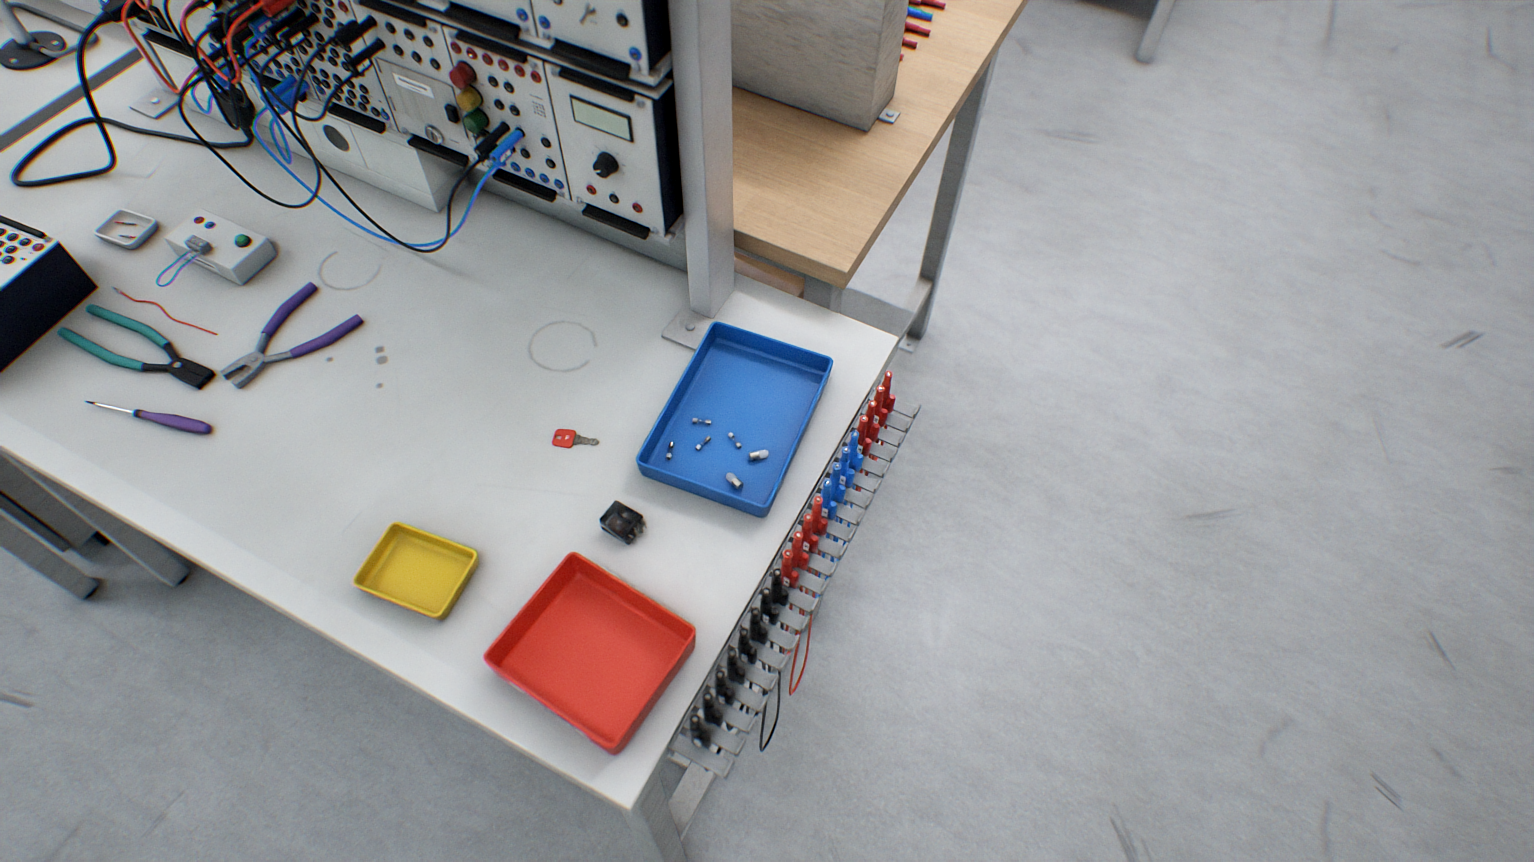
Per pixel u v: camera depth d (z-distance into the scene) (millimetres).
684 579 907
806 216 1111
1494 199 2431
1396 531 1866
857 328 1092
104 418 998
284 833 1506
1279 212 2385
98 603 1720
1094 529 1854
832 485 941
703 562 918
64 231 1153
